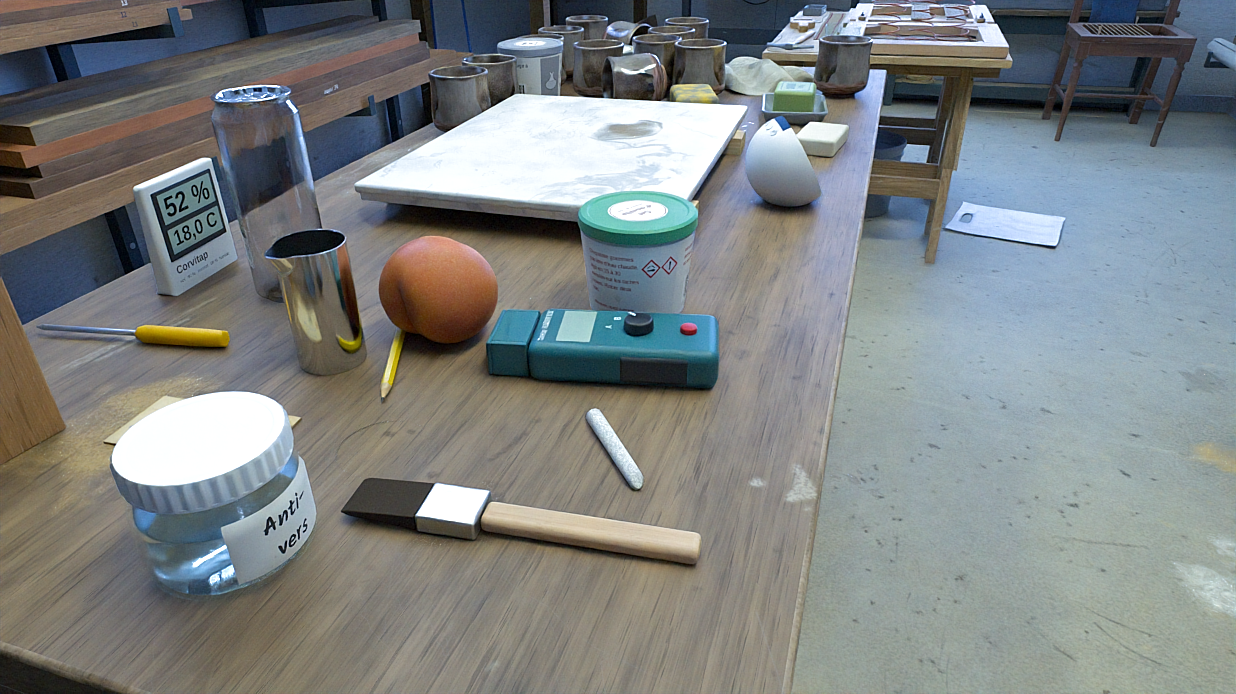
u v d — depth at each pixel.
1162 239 2.659
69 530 0.448
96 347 0.630
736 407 0.538
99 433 0.528
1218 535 1.470
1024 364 1.997
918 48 2.265
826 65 1.279
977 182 3.202
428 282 0.579
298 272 0.543
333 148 3.156
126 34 1.910
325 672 0.362
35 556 0.431
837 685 1.210
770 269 0.731
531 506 0.456
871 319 2.220
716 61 1.266
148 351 0.622
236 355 0.614
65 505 0.466
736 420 0.525
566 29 1.483
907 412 1.827
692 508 0.452
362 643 0.375
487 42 4.230
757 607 0.389
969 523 1.509
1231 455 1.670
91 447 0.515
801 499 0.456
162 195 0.677
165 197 0.681
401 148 1.104
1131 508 1.536
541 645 0.372
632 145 0.944
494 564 0.417
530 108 1.115
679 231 0.600
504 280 0.722
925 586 1.376
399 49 2.780
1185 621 1.304
